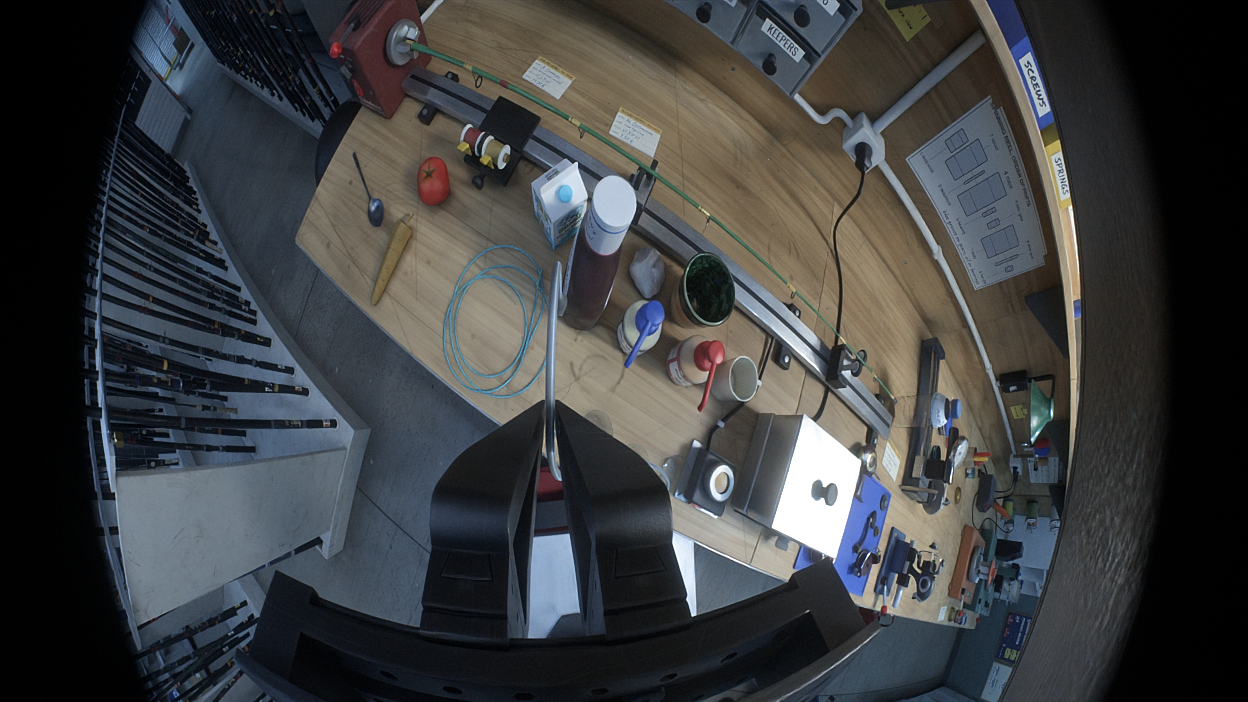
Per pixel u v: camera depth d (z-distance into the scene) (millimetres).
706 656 52
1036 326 344
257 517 459
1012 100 173
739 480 513
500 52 514
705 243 515
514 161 463
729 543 508
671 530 72
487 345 462
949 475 496
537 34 534
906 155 432
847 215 655
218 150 851
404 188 452
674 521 493
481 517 62
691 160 568
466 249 468
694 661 52
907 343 671
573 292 365
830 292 611
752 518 451
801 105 505
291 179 1103
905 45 289
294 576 910
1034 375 413
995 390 582
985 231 372
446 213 466
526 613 86
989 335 515
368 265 427
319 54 652
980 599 632
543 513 1053
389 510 1128
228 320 803
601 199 268
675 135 567
